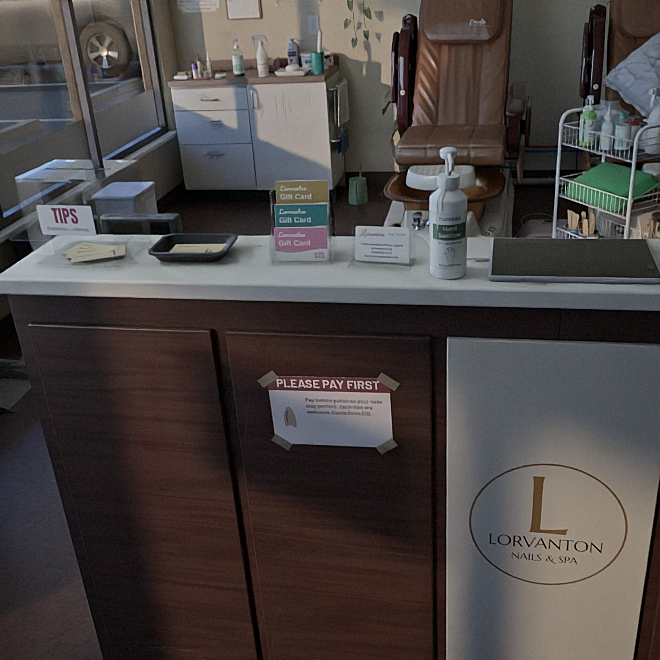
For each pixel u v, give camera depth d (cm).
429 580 141.7
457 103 424.5
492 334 119.2
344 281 119.2
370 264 124.8
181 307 128.2
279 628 154.9
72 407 140.7
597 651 141.2
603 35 405.5
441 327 120.4
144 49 503.4
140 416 138.5
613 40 414.4
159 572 154.8
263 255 131.6
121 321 131.7
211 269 127.3
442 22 421.4
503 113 418.7
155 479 144.2
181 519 147.3
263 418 133.3
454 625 145.3
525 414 122.9
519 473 127.9
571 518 129.7
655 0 404.5
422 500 134.2
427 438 128.5
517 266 117.7
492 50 420.9
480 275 118.0
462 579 140.1
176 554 151.6
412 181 353.6
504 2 421.0
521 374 120.0
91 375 136.6
